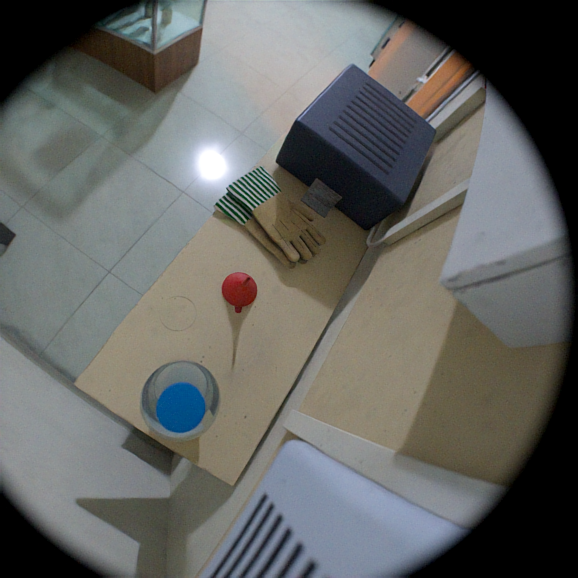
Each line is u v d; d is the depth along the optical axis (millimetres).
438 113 866
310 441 322
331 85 550
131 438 1072
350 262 625
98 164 1446
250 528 133
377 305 431
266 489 147
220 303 530
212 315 521
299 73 2002
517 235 138
